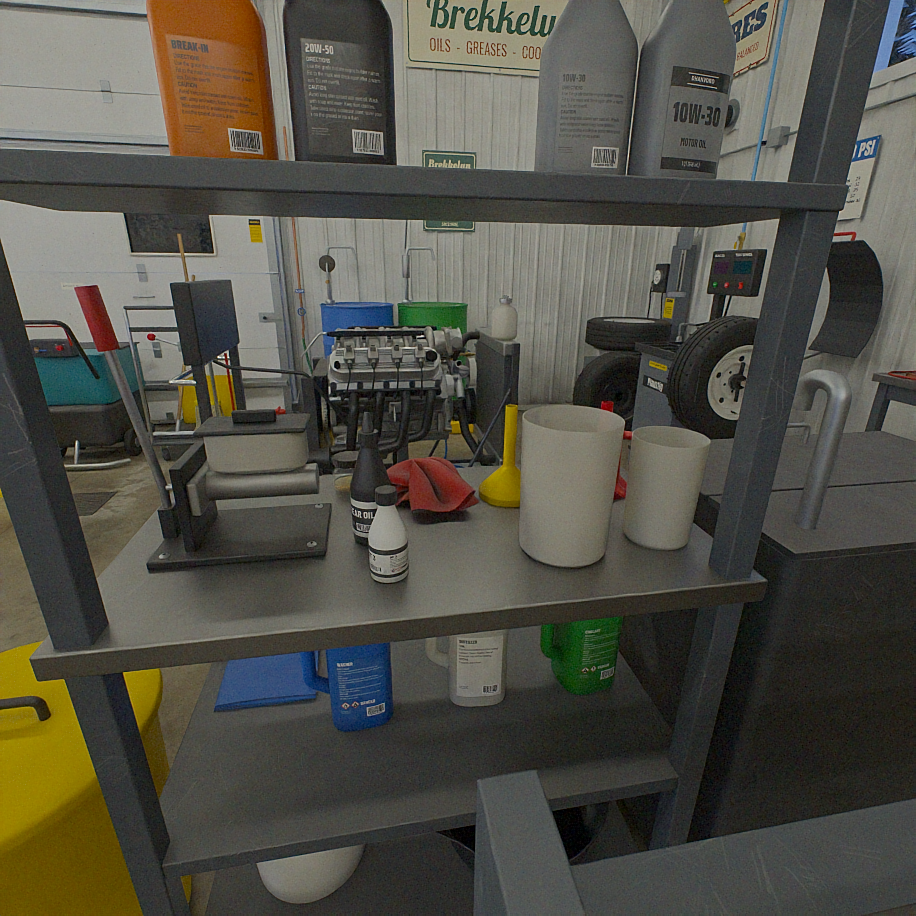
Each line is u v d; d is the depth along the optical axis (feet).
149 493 10.119
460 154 13.586
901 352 8.624
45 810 2.347
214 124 1.640
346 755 2.816
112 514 9.247
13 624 6.388
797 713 2.677
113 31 11.390
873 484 3.054
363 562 2.374
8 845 2.244
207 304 6.879
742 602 2.287
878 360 9.048
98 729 1.965
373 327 8.077
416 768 2.746
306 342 14.560
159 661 1.872
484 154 13.752
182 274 13.266
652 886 1.076
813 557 2.311
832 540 2.397
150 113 12.007
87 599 1.820
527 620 2.107
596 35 1.745
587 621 3.017
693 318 14.115
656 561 2.405
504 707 3.134
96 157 1.341
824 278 10.026
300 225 13.570
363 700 2.884
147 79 11.782
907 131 8.367
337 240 13.849
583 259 15.151
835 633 2.513
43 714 2.760
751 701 2.623
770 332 1.937
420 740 2.909
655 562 2.397
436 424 8.073
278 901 3.171
